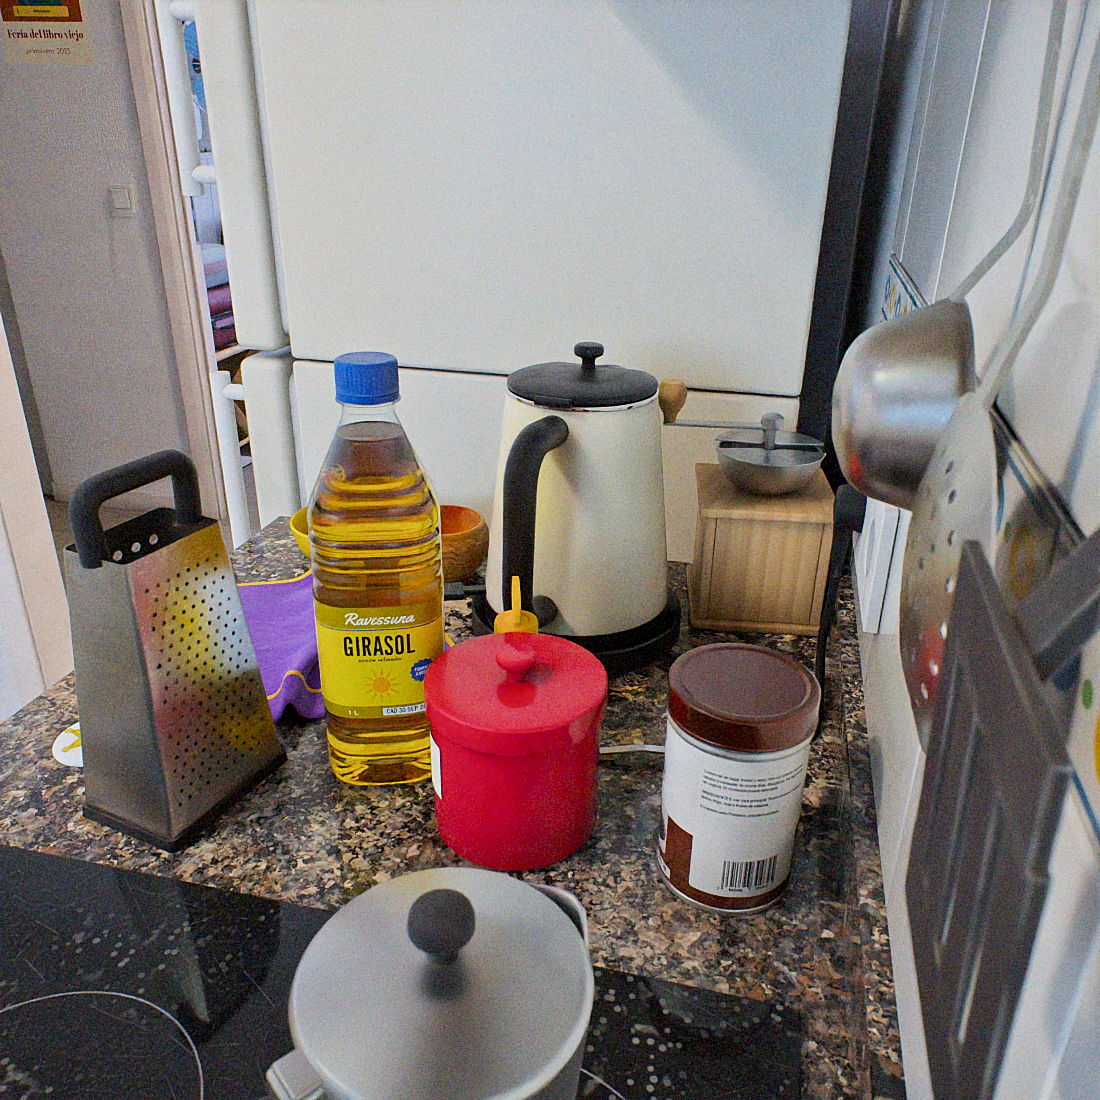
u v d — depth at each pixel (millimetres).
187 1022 451
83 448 3317
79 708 559
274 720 677
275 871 549
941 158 566
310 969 285
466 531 864
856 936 461
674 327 869
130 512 3351
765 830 501
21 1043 440
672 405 782
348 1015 268
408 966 279
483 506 991
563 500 703
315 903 527
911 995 384
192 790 569
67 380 3217
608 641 743
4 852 552
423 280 907
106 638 528
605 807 603
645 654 751
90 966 479
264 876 545
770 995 476
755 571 793
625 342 885
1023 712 130
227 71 871
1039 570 274
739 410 886
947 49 597
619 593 732
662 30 774
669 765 517
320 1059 259
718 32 765
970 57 506
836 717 665
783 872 526
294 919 508
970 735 161
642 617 753
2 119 2888
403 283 913
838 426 354
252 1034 445
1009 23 415
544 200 850
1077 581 142
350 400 531
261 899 521
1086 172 277
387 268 911
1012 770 133
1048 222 312
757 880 515
